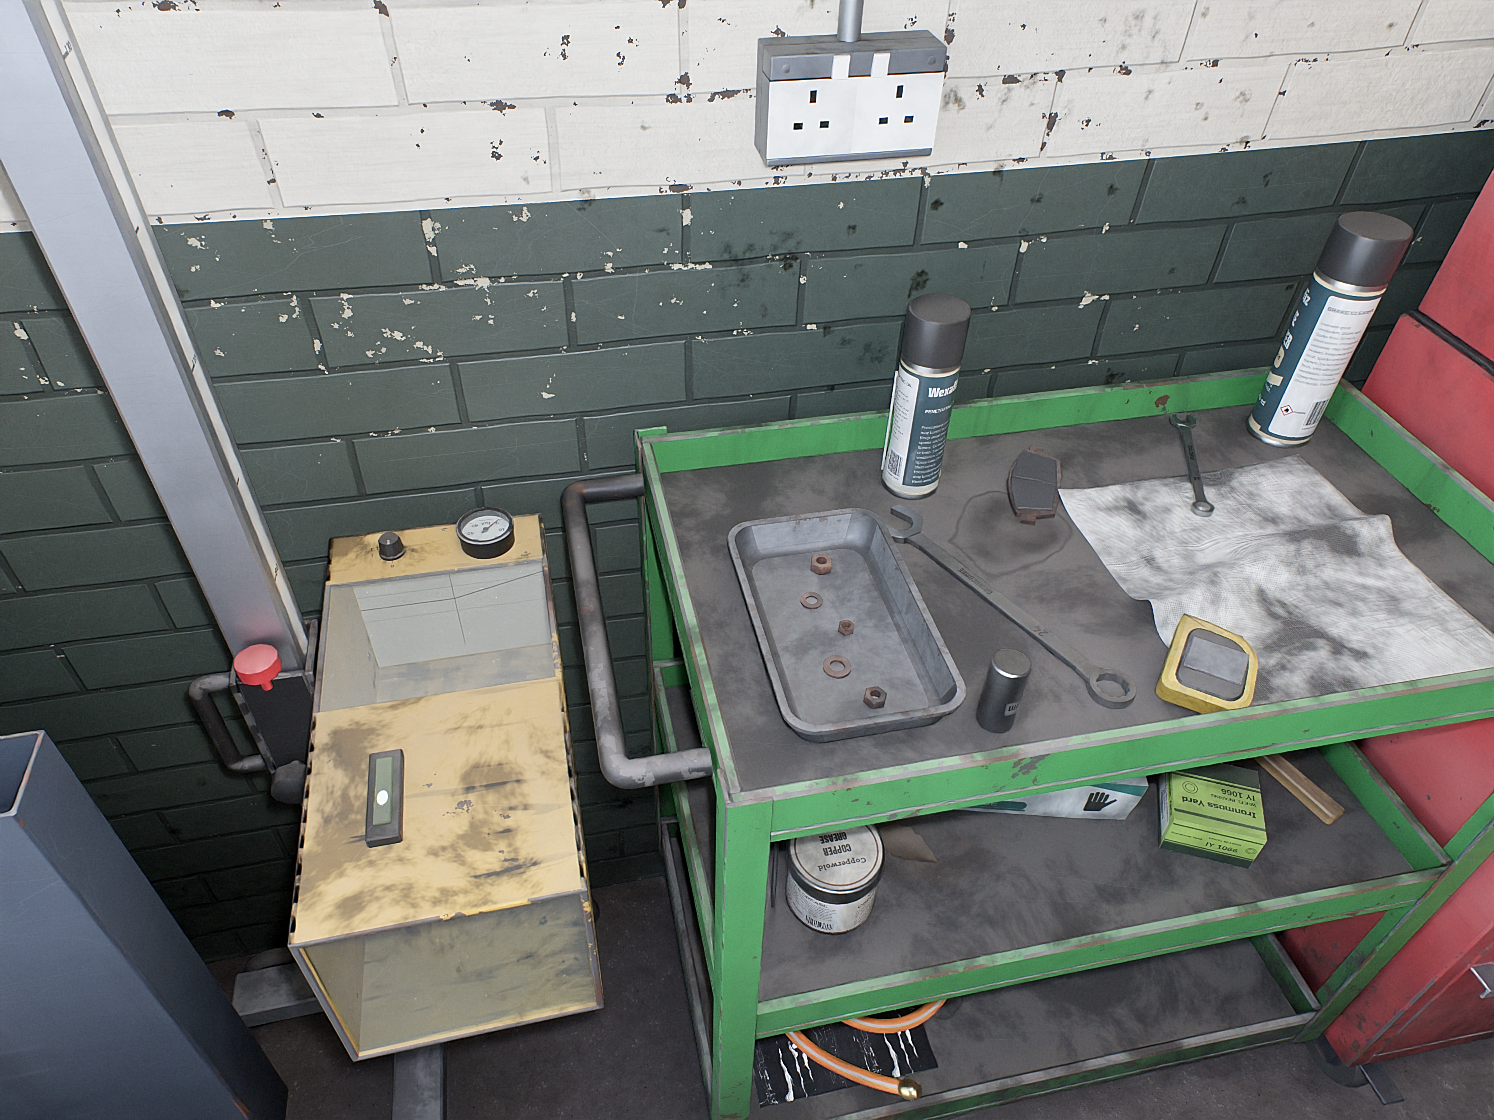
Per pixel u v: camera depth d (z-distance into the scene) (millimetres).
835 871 1015
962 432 1119
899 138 872
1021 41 888
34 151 598
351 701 986
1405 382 1099
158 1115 967
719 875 807
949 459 1096
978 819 1166
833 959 1041
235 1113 999
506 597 1110
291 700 917
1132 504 1045
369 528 1080
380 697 1115
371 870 756
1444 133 1043
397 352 954
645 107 856
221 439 764
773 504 1034
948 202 973
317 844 770
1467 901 1113
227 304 892
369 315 925
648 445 1030
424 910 735
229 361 926
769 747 812
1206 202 1035
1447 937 1145
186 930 1478
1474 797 1085
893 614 906
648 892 1639
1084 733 830
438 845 772
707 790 1185
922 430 987
